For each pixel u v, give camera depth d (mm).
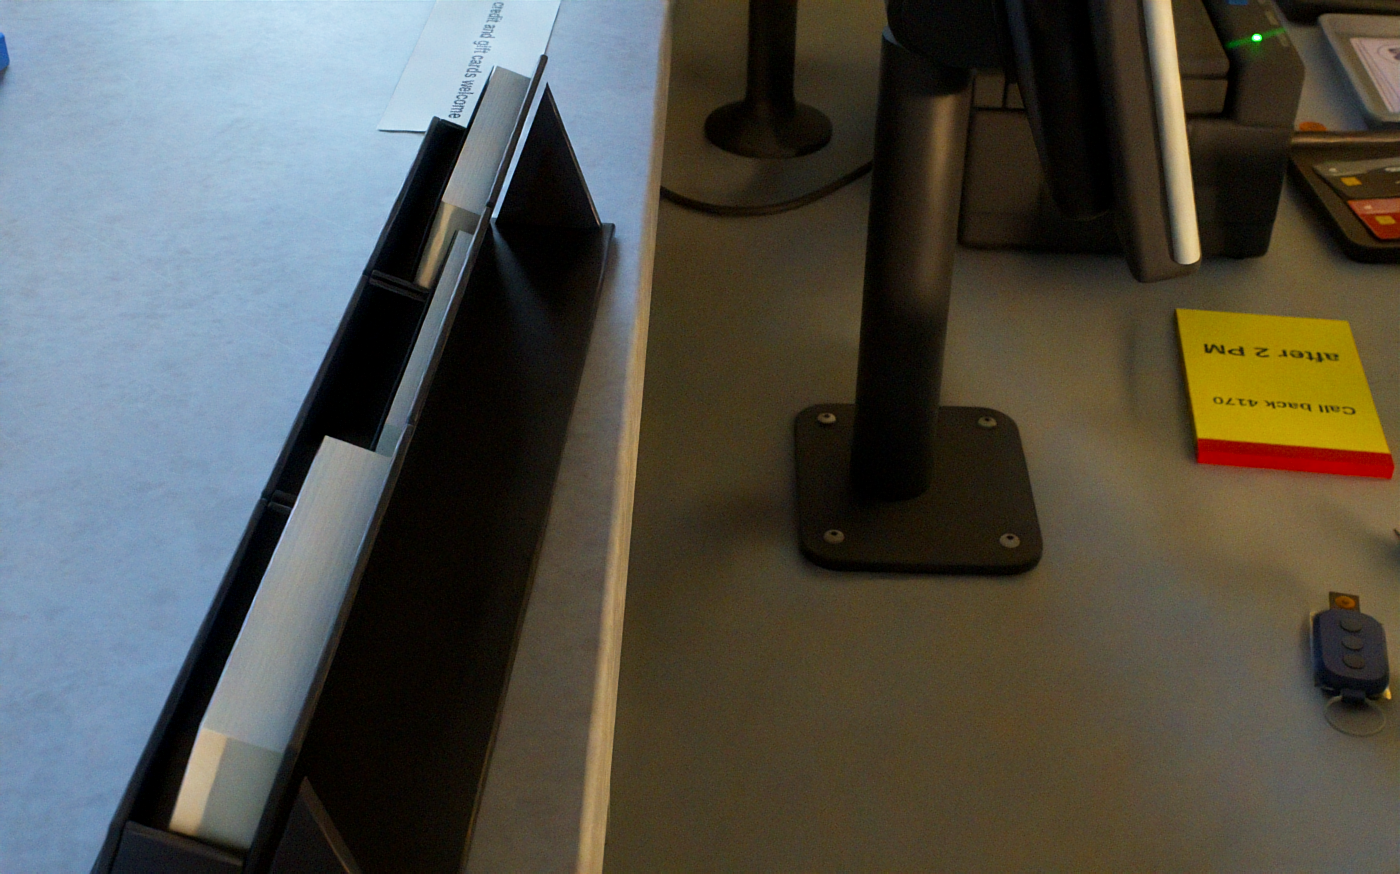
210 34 723
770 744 801
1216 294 1131
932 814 769
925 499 938
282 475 420
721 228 1192
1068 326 1097
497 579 440
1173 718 819
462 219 485
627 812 767
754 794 777
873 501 936
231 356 528
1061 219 1149
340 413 482
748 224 1197
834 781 784
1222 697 831
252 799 326
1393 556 918
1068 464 979
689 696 826
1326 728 815
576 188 578
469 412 499
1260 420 1002
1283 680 841
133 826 327
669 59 780
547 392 508
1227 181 1128
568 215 584
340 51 711
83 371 520
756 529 928
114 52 707
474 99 675
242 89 680
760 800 774
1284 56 1094
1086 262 1162
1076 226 1150
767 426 1005
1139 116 636
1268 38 1117
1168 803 776
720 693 828
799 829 761
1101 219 1147
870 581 895
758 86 1279
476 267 565
